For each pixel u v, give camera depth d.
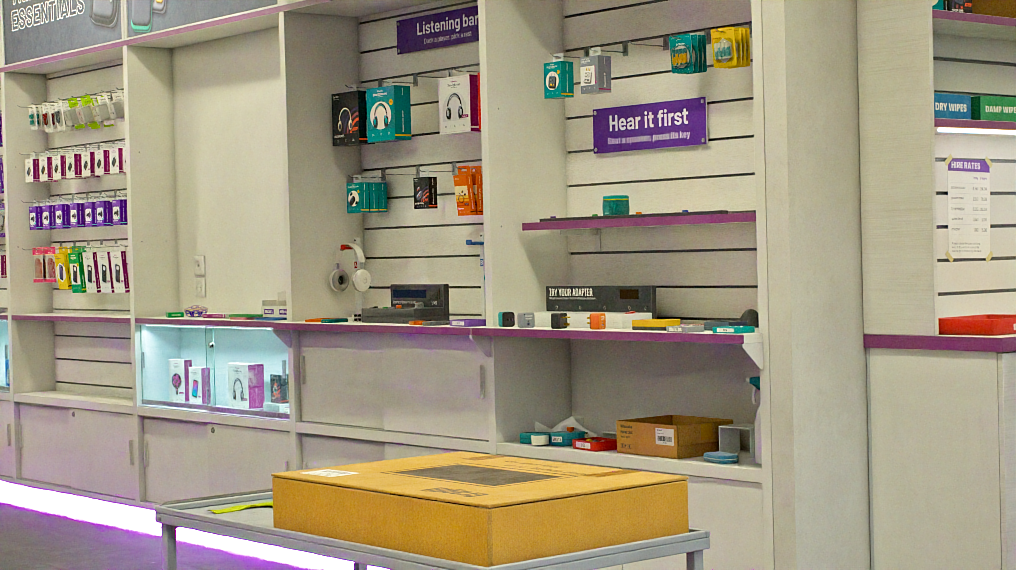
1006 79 5.522
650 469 5.345
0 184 8.945
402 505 3.310
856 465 5.085
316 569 6.627
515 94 5.953
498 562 3.130
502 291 5.914
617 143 5.883
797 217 4.925
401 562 3.268
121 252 7.978
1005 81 5.519
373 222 6.965
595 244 5.991
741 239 5.493
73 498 8.390
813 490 4.965
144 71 7.792
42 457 8.552
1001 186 5.504
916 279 4.954
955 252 5.350
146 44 7.716
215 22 7.164
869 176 5.068
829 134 5.013
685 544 3.396
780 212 4.924
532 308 5.999
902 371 5.012
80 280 8.315
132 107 7.754
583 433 5.761
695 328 5.138
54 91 8.765
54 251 8.532
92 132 8.475
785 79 4.896
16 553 7.170
